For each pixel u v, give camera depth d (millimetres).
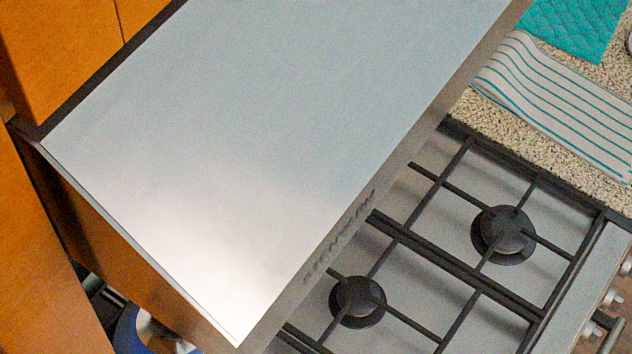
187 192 508
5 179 459
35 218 503
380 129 583
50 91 454
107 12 462
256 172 532
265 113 541
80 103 482
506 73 1560
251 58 541
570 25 1659
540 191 1490
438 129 1551
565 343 1327
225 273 513
